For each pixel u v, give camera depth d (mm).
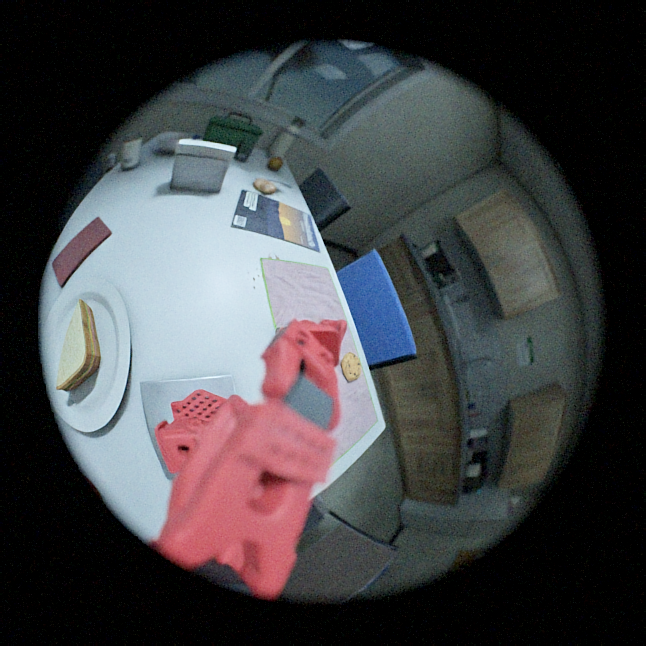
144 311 135
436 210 1255
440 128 355
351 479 959
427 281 1062
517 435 479
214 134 228
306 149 640
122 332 97
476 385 1150
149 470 59
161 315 155
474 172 695
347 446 280
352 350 394
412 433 1249
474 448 1004
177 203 193
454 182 934
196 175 191
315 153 686
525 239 457
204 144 132
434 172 856
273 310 289
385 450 1348
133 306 122
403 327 490
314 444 60
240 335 234
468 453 894
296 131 397
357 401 346
